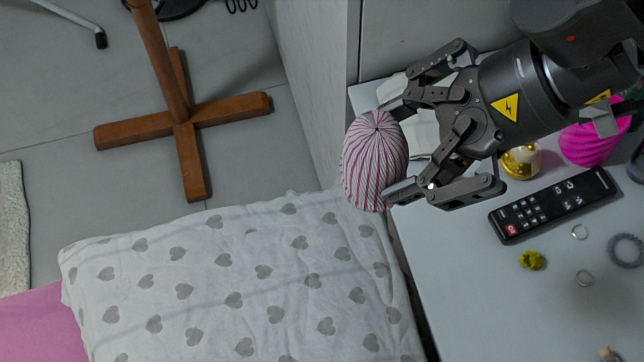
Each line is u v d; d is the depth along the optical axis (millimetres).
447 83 1101
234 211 999
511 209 1012
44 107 2067
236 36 2168
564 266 1000
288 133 2032
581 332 962
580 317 970
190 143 1969
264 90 2090
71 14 2093
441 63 646
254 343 876
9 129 2038
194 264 939
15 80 2104
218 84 2099
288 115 2056
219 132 2033
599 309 975
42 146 2015
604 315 972
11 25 2185
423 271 997
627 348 953
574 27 488
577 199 1017
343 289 924
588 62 517
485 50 1147
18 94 2085
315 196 1031
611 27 492
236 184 1967
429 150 1052
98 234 1907
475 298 981
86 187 1963
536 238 1017
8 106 2068
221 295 910
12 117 2053
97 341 911
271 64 2127
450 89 617
